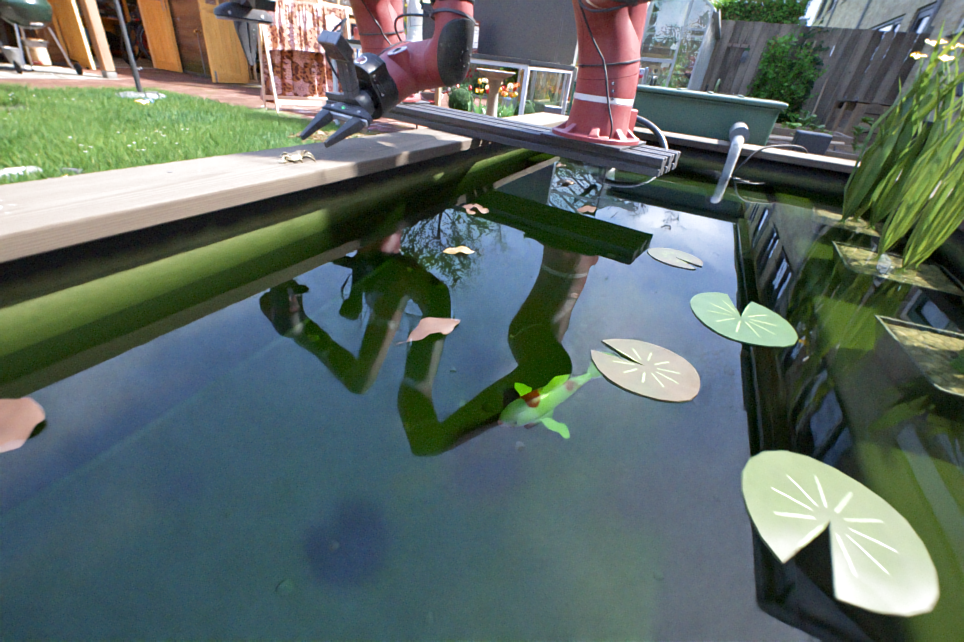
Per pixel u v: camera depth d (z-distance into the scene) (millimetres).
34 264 464
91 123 3099
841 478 354
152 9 7272
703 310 594
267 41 4399
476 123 1139
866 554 297
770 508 322
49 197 485
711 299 627
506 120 1230
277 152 784
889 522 322
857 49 7361
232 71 6870
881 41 7198
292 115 4355
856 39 7317
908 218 839
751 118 1727
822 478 352
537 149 1070
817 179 1583
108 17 8581
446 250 687
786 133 4438
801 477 351
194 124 3363
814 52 7612
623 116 985
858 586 277
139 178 575
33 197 480
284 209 734
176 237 588
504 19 4302
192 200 540
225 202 580
